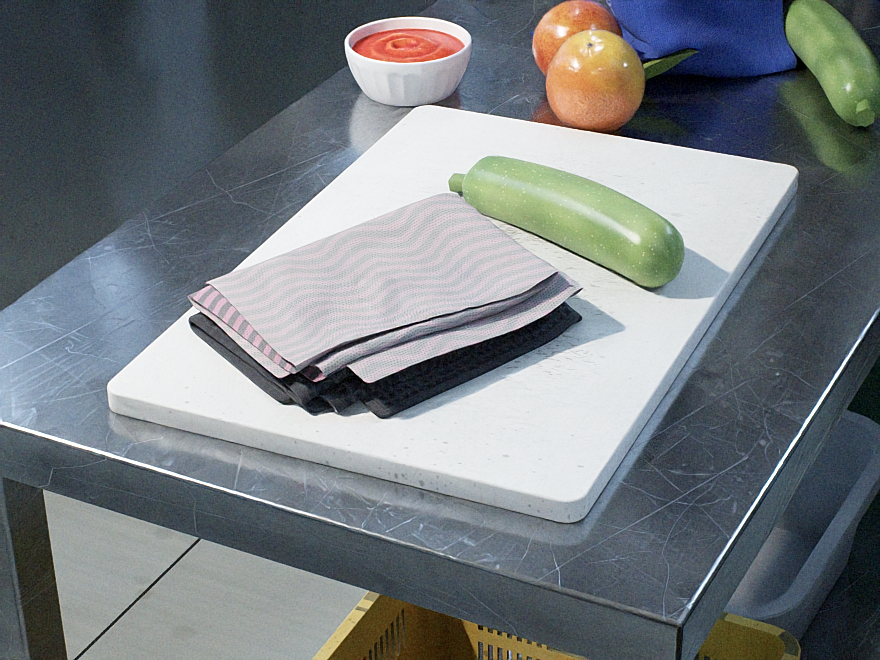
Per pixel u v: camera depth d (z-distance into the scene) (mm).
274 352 1135
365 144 1468
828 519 2059
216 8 2698
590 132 1444
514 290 1174
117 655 2276
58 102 2421
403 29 1580
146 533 2484
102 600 2366
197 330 1195
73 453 1123
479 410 1117
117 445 1119
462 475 1060
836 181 1400
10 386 1176
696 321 1200
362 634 1686
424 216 1245
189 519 1102
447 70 1509
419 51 1532
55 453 1130
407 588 1047
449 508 1060
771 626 1658
